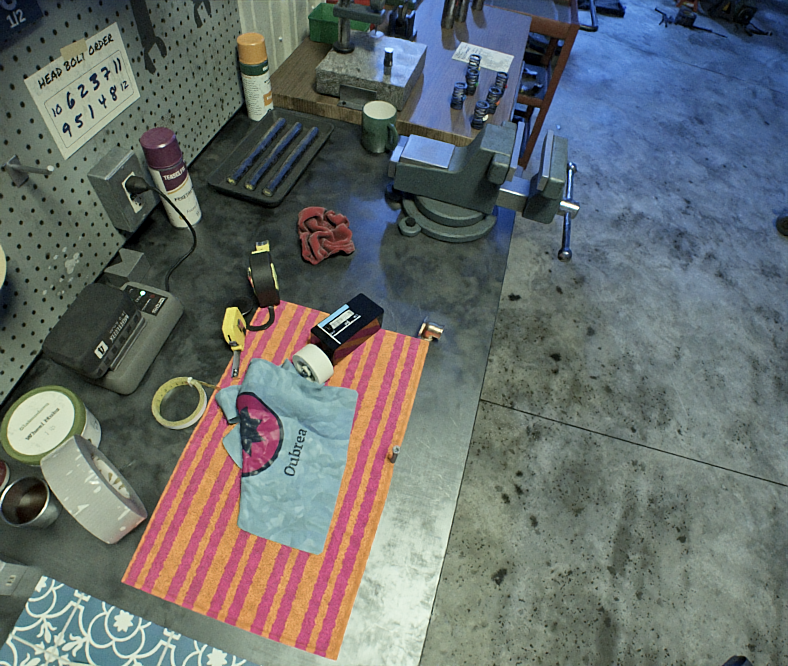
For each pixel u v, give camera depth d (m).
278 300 0.811
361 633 0.569
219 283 0.849
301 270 0.881
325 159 1.063
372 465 0.689
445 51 1.406
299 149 1.033
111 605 0.556
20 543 0.583
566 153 0.836
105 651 0.527
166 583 0.575
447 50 1.411
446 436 0.728
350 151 1.086
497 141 0.828
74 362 0.601
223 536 0.615
